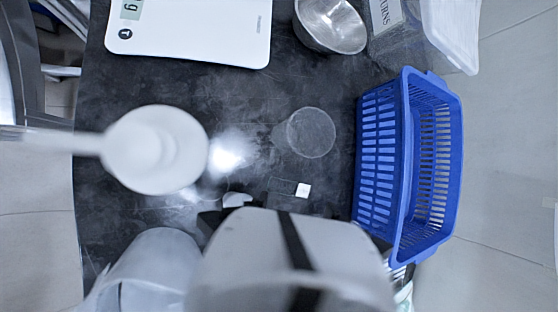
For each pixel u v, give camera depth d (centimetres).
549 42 30.4
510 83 33.2
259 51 26.4
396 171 26.8
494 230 34.9
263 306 5.4
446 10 24.4
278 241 9.7
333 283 5.2
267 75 28.9
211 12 23.2
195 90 24.9
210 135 25.9
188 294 6.2
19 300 70.2
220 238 9.6
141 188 11.4
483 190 37.5
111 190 20.9
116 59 20.3
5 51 25.3
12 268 68.7
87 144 5.6
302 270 5.9
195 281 6.5
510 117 33.3
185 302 6.3
